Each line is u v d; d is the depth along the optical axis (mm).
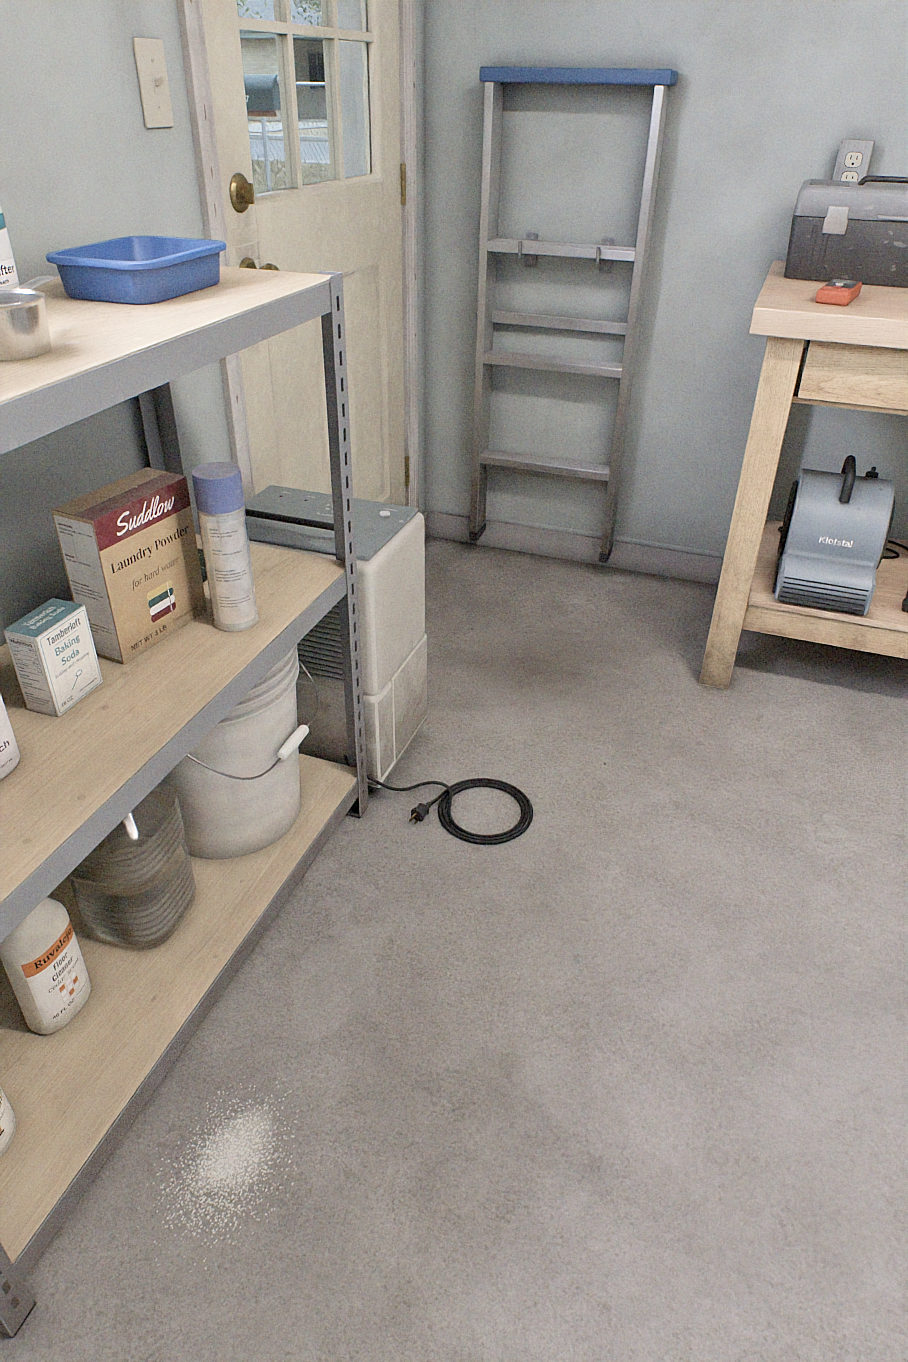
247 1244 1137
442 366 2614
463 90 2224
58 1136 1147
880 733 2060
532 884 1658
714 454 2476
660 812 1826
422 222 2403
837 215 1859
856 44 1919
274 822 1572
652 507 2616
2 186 1152
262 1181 1203
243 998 1443
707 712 2119
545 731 2049
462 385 2623
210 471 1217
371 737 1753
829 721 2096
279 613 1373
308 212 1858
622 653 2333
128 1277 1103
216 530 1236
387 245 2234
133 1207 1172
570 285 2377
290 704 1501
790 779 1919
